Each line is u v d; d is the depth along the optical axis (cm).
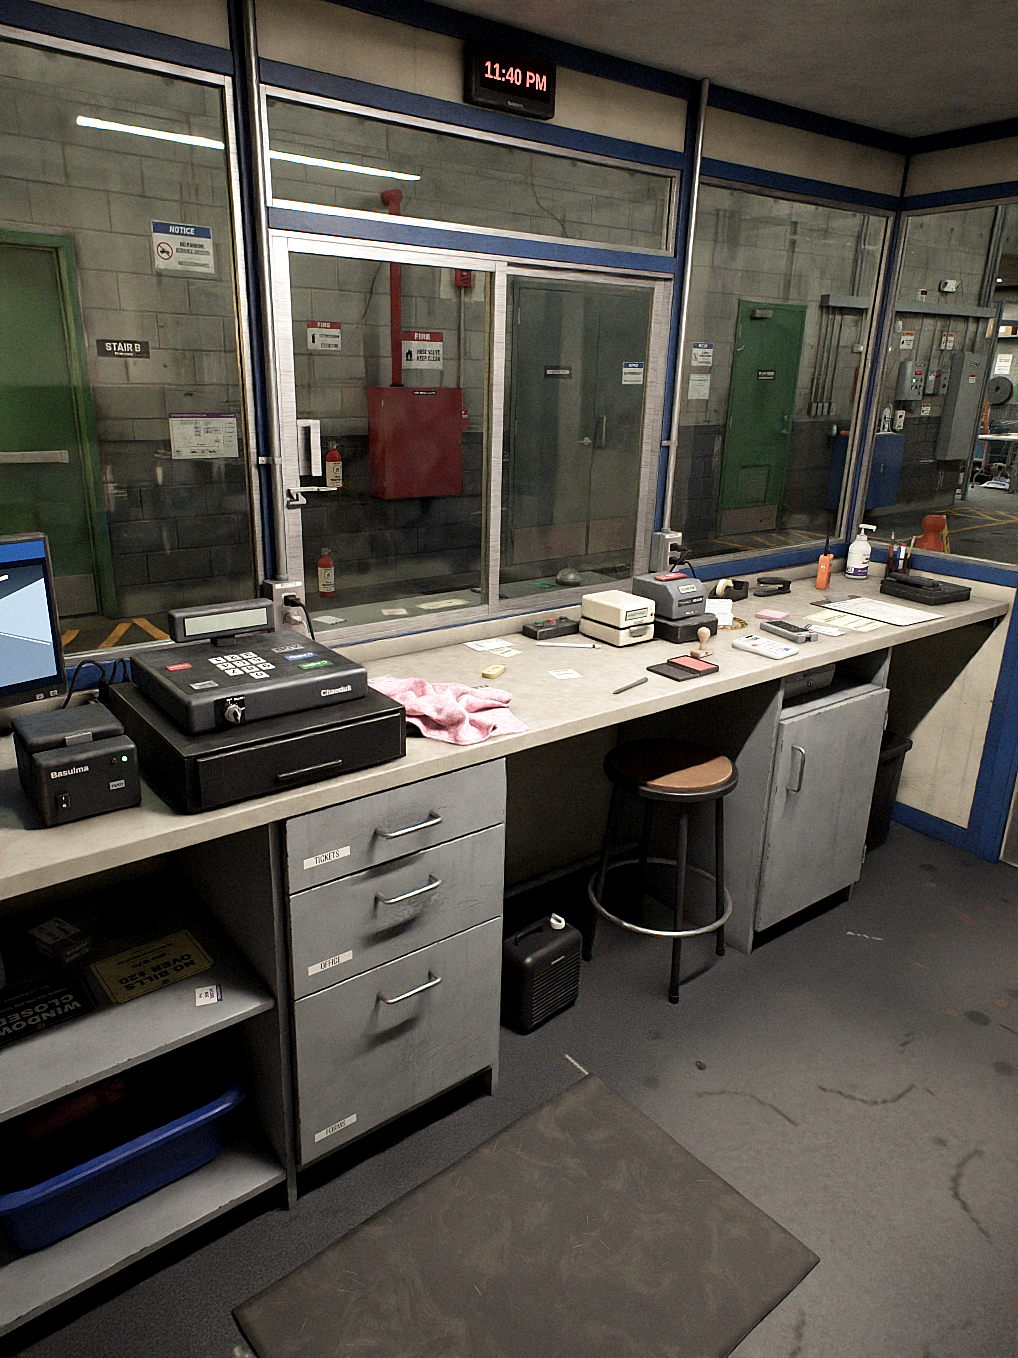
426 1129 205.4
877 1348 164.1
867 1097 218.3
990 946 276.7
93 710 158.5
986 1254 181.8
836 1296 172.4
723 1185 192.7
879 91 254.3
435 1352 160.3
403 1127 205.8
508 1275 173.4
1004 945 277.5
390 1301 168.3
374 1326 164.1
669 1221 184.9
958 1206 191.5
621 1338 163.2
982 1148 205.7
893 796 325.1
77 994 171.3
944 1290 174.5
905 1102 217.3
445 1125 206.6
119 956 182.0
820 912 290.8
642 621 247.0
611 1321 166.0
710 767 244.2
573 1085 217.4
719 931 265.5
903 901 298.3
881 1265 178.6
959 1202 192.4
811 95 258.1
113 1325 164.6
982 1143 207.0
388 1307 167.3
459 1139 203.0
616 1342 162.5
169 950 184.0
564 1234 181.5
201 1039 195.8
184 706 153.7
